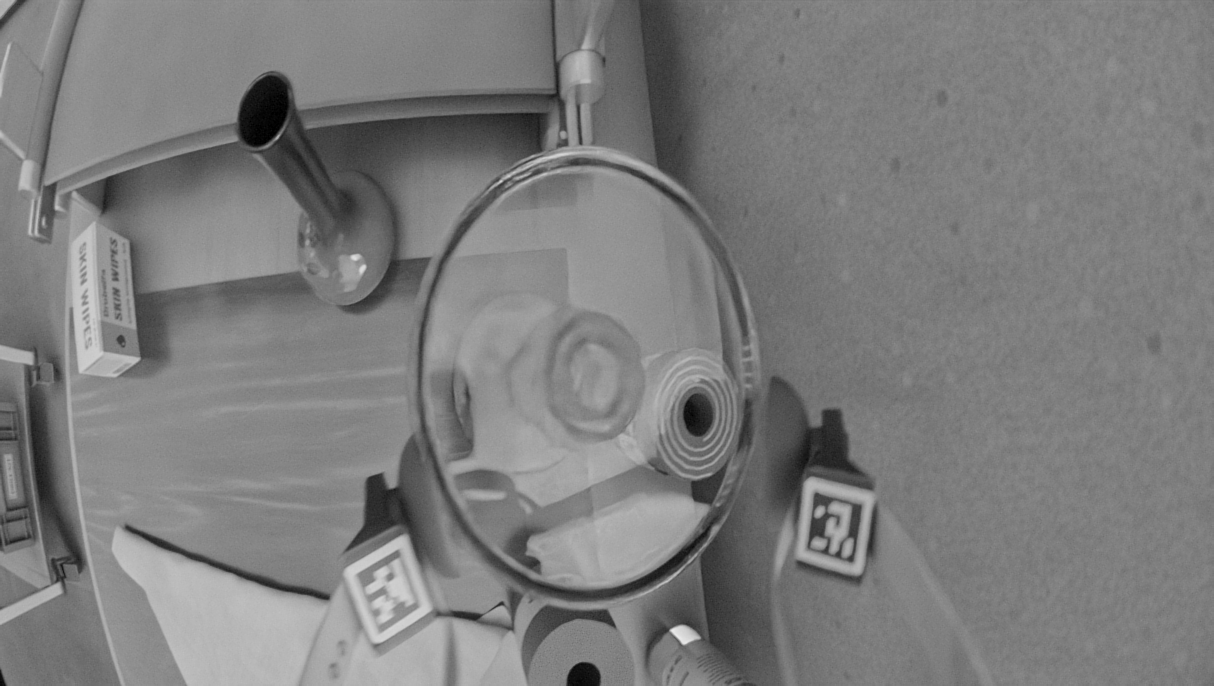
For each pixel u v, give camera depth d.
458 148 0.359
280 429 0.265
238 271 0.262
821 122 0.290
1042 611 0.148
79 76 0.102
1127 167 0.115
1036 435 0.163
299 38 0.210
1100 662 0.110
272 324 0.272
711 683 0.289
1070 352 0.147
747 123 0.368
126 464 0.175
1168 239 0.099
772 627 0.368
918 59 0.214
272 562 0.243
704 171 0.438
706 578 0.484
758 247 0.368
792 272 0.331
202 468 0.223
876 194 0.253
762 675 0.383
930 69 0.207
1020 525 0.167
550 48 0.285
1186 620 0.071
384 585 0.086
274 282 0.276
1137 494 0.109
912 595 0.077
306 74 0.212
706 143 0.431
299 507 0.264
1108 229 0.127
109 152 0.129
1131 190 0.114
